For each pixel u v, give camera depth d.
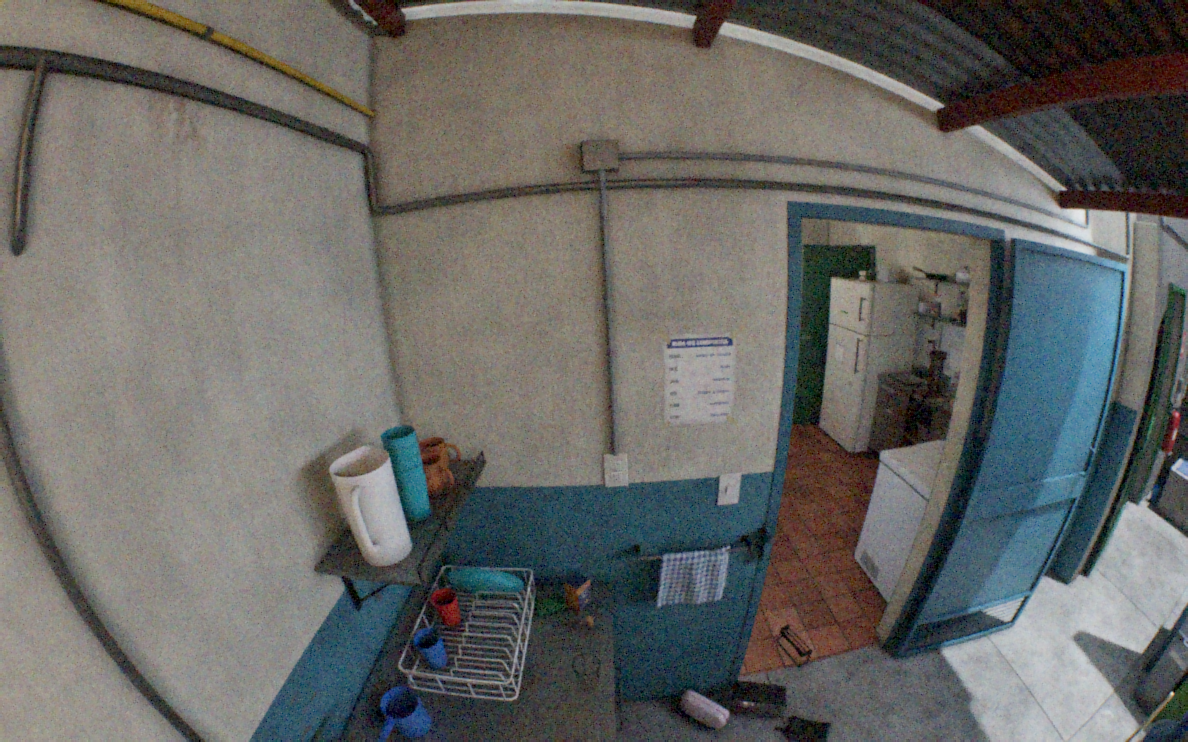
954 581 1.311
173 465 0.395
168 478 0.381
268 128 0.569
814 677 1.531
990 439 1.112
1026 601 1.233
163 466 0.375
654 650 1.467
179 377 0.422
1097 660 0.683
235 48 0.406
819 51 0.865
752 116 0.939
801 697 1.439
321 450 0.785
